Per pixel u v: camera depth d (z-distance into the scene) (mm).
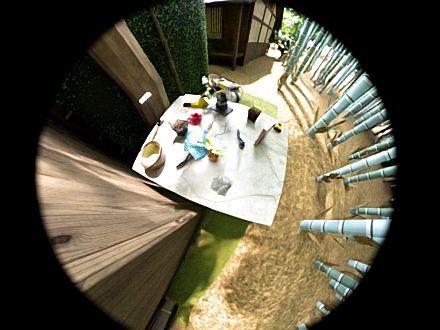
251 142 723
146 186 775
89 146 480
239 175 668
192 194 640
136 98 580
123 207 243
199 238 1306
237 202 630
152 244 180
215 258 1224
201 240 1299
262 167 681
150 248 164
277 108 1897
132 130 914
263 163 687
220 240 1302
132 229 181
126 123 774
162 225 318
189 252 1241
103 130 527
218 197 637
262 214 609
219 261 1209
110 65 195
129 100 649
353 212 656
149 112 790
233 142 721
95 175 246
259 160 692
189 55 878
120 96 518
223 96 596
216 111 792
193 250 1253
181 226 417
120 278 61
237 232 1329
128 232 159
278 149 715
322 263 555
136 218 244
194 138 683
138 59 292
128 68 296
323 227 557
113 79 316
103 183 258
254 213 612
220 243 1291
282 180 660
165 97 811
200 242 1291
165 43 424
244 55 2160
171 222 388
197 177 664
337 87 1271
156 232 245
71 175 111
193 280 1088
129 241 135
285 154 707
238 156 697
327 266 456
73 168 135
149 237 199
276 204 622
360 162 347
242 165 683
